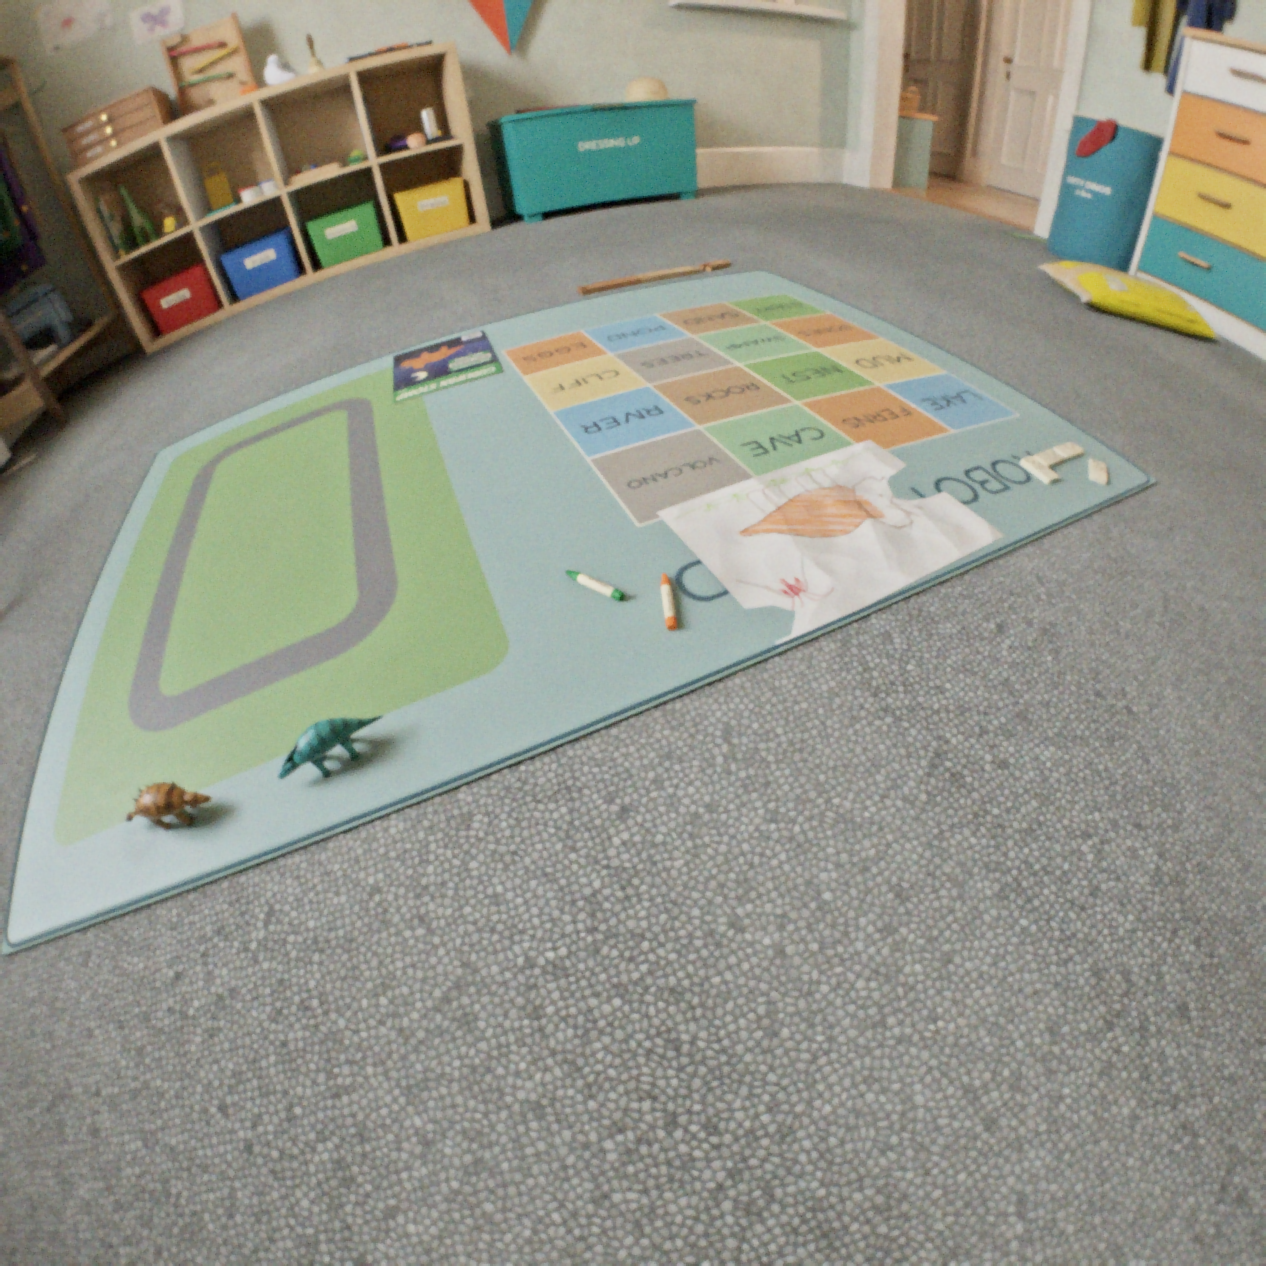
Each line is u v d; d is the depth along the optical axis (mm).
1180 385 804
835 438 651
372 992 306
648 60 1843
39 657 541
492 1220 221
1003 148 2885
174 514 704
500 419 743
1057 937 291
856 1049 270
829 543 528
